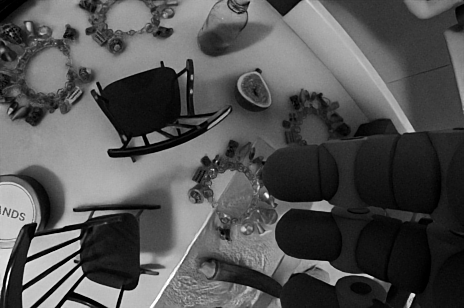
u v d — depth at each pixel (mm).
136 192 245
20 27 197
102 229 185
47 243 203
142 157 249
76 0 220
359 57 307
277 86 319
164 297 248
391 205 71
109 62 237
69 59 215
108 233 186
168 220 257
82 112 225
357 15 609
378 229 86
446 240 61
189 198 255
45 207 191
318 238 100
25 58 195
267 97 285
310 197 92
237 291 283
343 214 100
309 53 346
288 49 331
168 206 258
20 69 194
